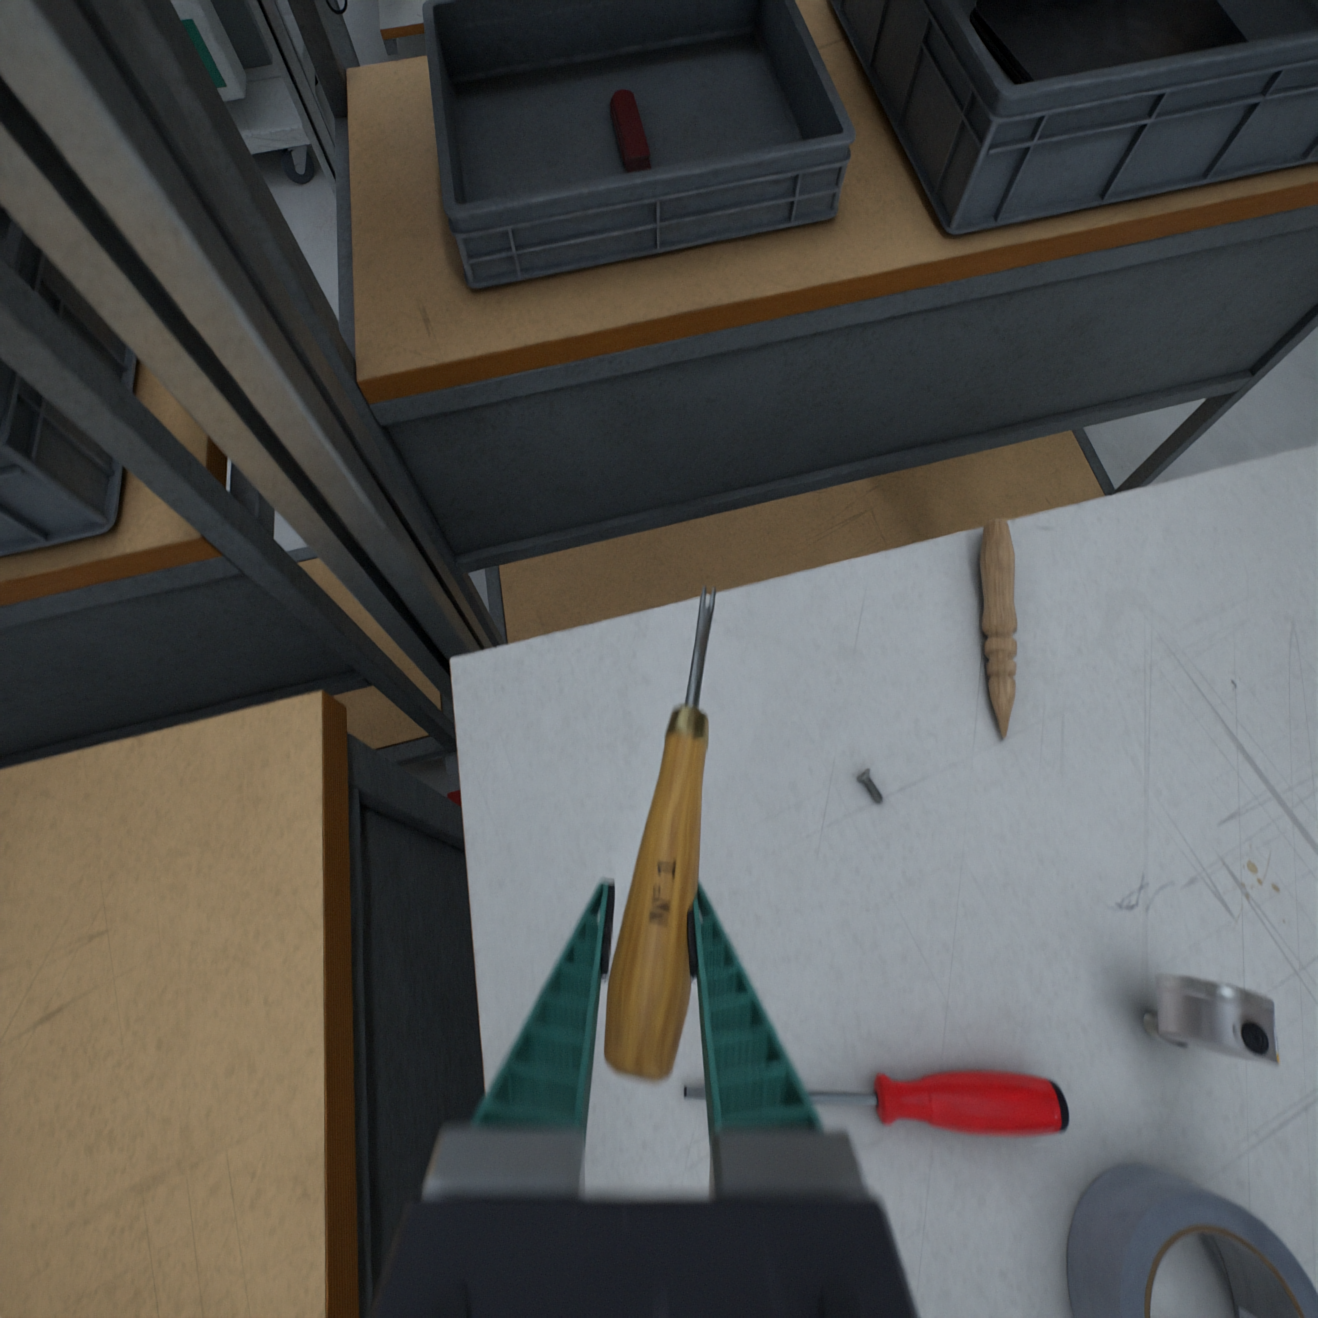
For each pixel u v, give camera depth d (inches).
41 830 17.17
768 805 17.28
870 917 16.28
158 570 21.20
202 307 11.29
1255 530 20.16
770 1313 3.33
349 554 18.14
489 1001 15.67
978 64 21.38
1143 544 20.02
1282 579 19.56
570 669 18.69
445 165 22.03
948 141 23.80
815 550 48.03
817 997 15.65
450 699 28.57
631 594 46.85
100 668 25.87
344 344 22.18
